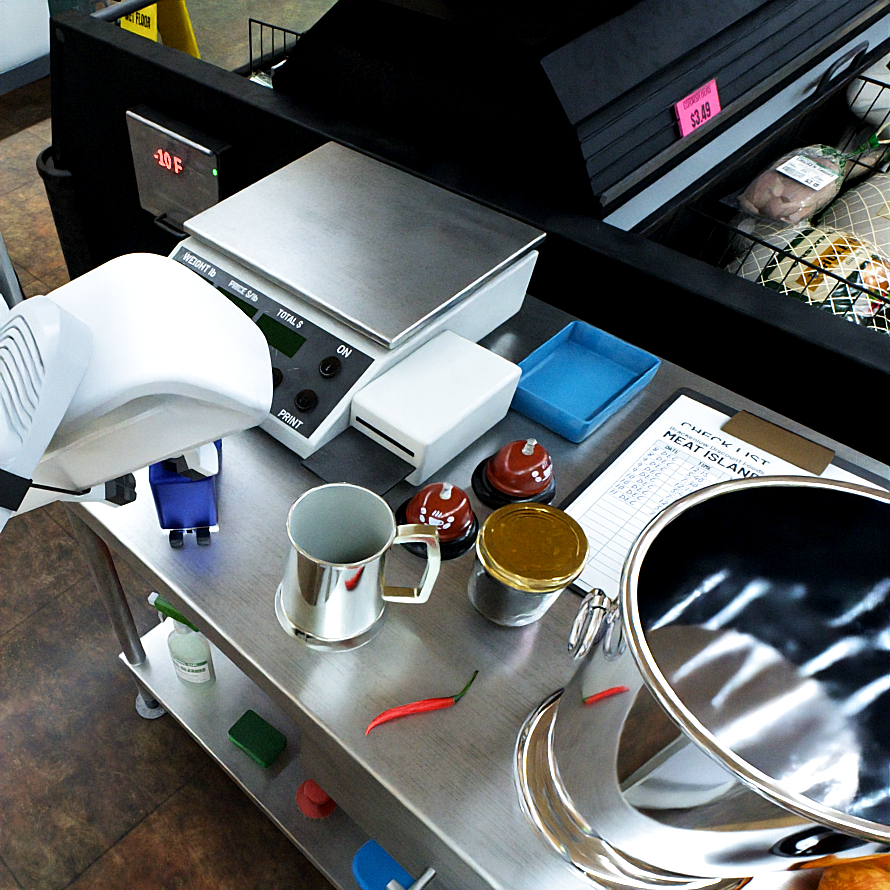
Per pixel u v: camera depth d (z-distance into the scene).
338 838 1.164
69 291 0.255
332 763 0.662
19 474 0.227
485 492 0.689
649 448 0.706
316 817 1.150
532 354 0.756
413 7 0.884
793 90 1.058
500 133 0.891
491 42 0.834
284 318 0.740
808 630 0.442
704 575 0.445
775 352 0.757
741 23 0.931
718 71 0.922
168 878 1.364
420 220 0.772
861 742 0.428
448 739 0.569
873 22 1.125
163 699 1.321
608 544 0.650
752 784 0.298
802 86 1.062
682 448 0.703
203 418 0.278
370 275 0.727
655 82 0.873
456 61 0.878
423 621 0.628
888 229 1.244
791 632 0.451
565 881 0.507
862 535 0.387
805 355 0.738
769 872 0.387
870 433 0.737
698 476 0.683
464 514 0.639
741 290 0.773
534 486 0.664
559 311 0.835
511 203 0.894
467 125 0.916
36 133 3.023
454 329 0.739
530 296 0.853
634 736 0.363
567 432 0.720
